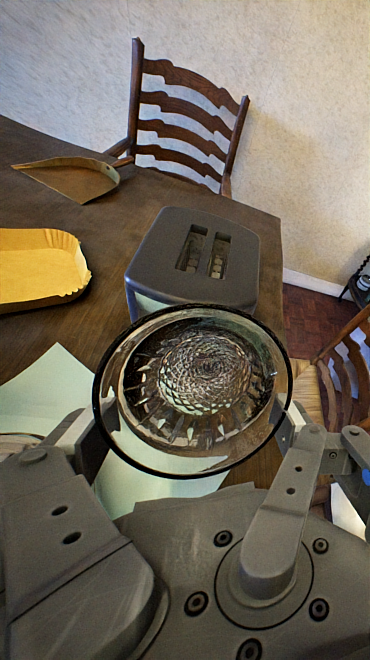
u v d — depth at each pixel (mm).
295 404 128
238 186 1205
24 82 665
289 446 103
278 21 732
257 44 774
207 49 742
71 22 604
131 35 650
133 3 604
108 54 667
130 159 583
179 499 55
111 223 483
